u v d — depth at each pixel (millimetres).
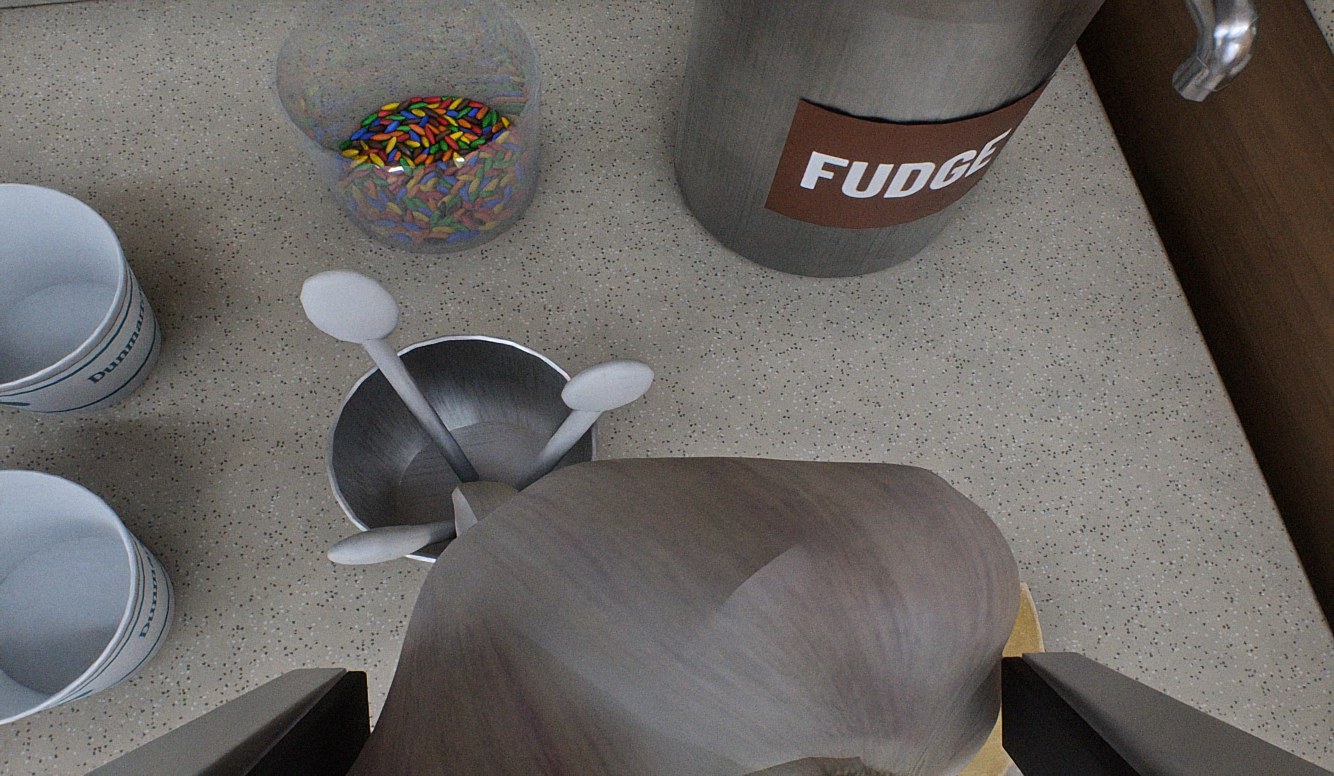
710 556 76
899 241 402
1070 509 400
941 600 80
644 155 446
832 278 430
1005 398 415
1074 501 401
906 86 298
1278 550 399
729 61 329
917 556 80
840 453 402
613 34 468
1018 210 448
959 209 446
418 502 381
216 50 452
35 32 450
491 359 334
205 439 389
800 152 342
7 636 355
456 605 86
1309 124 390
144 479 382
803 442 403
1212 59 192
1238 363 453
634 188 440
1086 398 417
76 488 319
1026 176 454
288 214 425
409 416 357
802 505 79
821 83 306
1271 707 377
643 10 474
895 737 83
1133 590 390
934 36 276
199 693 356
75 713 351
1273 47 401
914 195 362
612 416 402
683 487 80
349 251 421
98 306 401
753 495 79
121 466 383
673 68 464
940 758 91
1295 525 436
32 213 366
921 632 79
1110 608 387
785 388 411
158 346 398
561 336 413
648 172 443
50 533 360
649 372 269
